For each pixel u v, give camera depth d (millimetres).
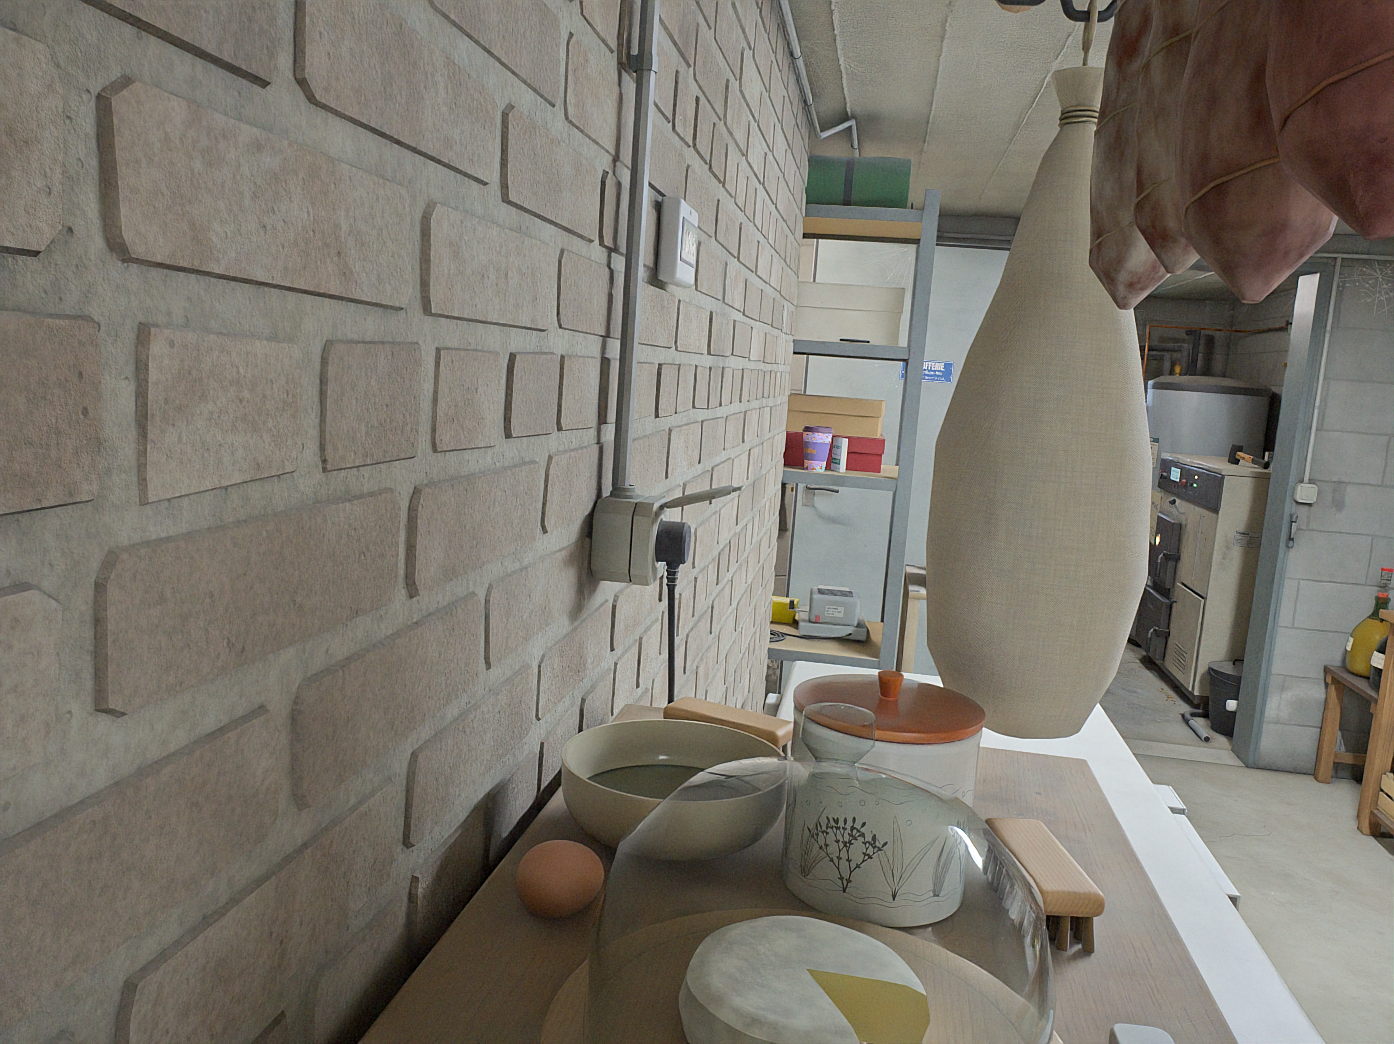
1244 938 1265
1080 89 753
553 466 799
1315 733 4419
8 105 284
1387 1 261
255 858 446
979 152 3171
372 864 552
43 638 314
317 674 481
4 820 310
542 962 585
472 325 625
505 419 693
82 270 320
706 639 1692
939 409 4355
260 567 423
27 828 319
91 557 335
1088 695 726
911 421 2782
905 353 2766
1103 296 721
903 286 4302
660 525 936
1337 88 270
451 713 649
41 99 295
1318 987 2810
